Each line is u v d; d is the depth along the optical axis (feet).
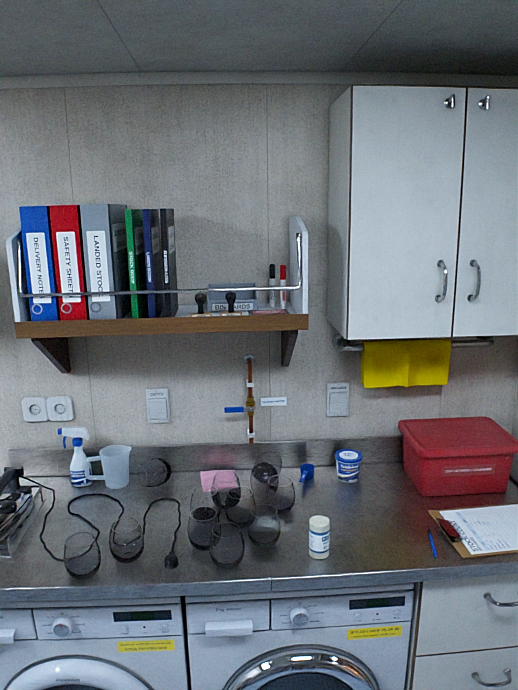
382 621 4.567
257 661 4.572
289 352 5.385
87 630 4.412
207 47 4.318
